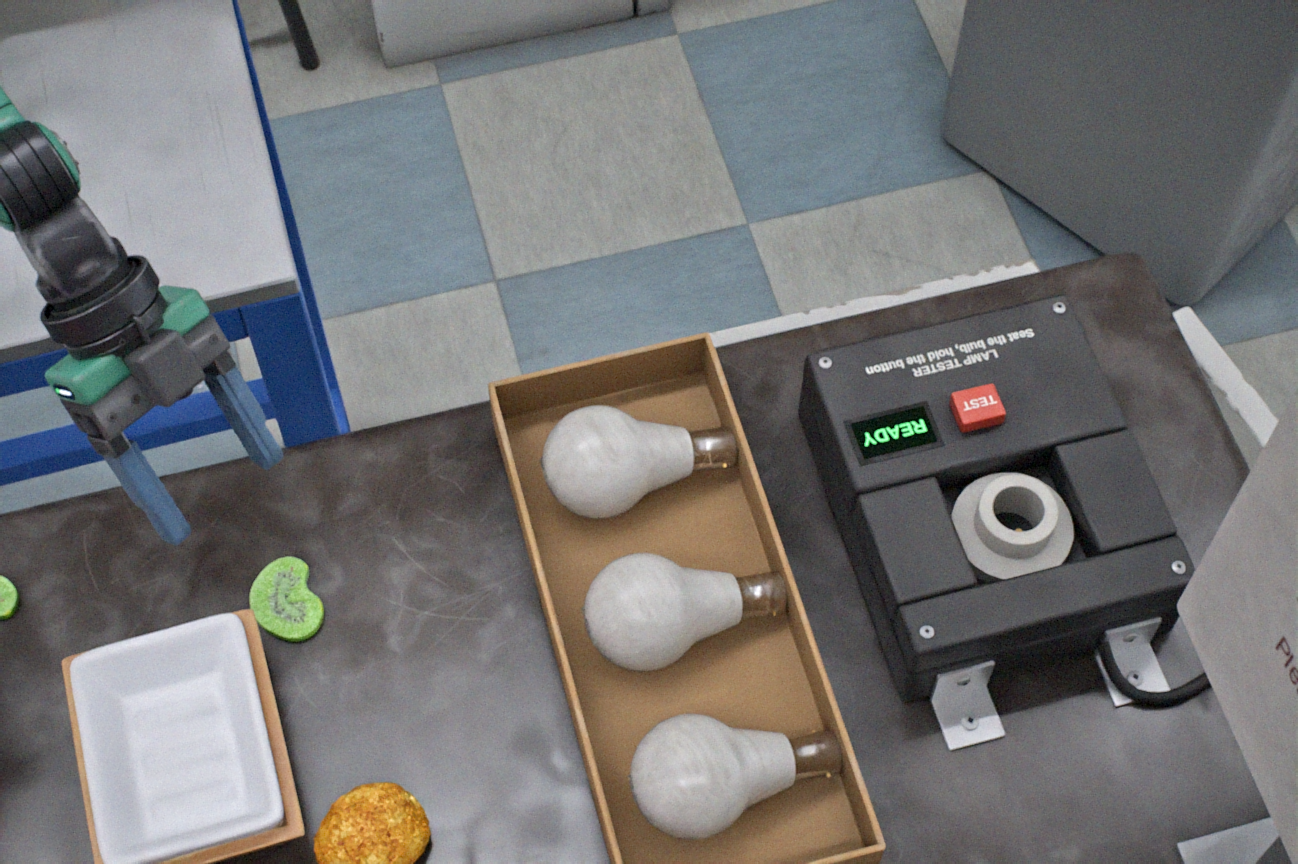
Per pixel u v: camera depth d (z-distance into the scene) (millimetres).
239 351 2107
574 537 1014
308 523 1024
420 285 2150
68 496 2016
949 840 932
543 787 947
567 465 978
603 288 2147
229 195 1102
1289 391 2072
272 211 1096
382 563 1011
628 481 980
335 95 2292
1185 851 924
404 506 1028
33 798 946
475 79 2304
